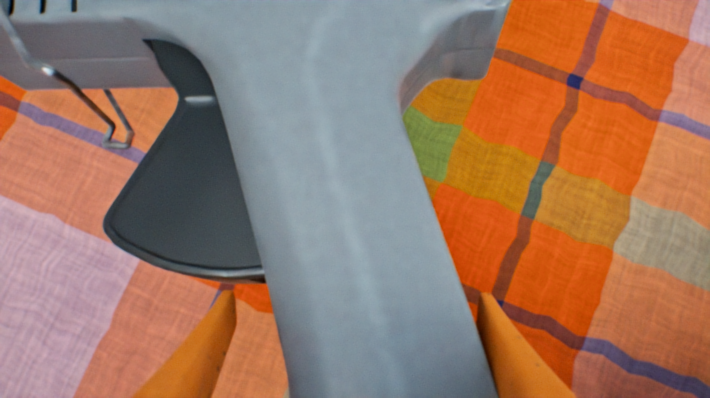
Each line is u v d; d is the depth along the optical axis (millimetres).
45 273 295
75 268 295
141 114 310
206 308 291
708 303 287
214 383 130
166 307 289
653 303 288
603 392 280
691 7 317
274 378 284
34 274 295
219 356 134
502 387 125
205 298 292
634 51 313
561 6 318
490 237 295
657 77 310
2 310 292
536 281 290
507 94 309
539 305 288
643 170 300
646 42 313
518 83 310
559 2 319
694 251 292
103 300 292
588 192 299
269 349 286
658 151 302
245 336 288
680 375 281
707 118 305
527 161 302
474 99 309
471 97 309
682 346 283
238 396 282
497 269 292
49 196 303
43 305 292
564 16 317
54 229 299
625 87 309
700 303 287
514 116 307
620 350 284
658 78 310
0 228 300
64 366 286
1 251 298
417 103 309
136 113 311
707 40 313
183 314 290
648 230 294
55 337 289
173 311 289
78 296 293
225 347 140
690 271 290
